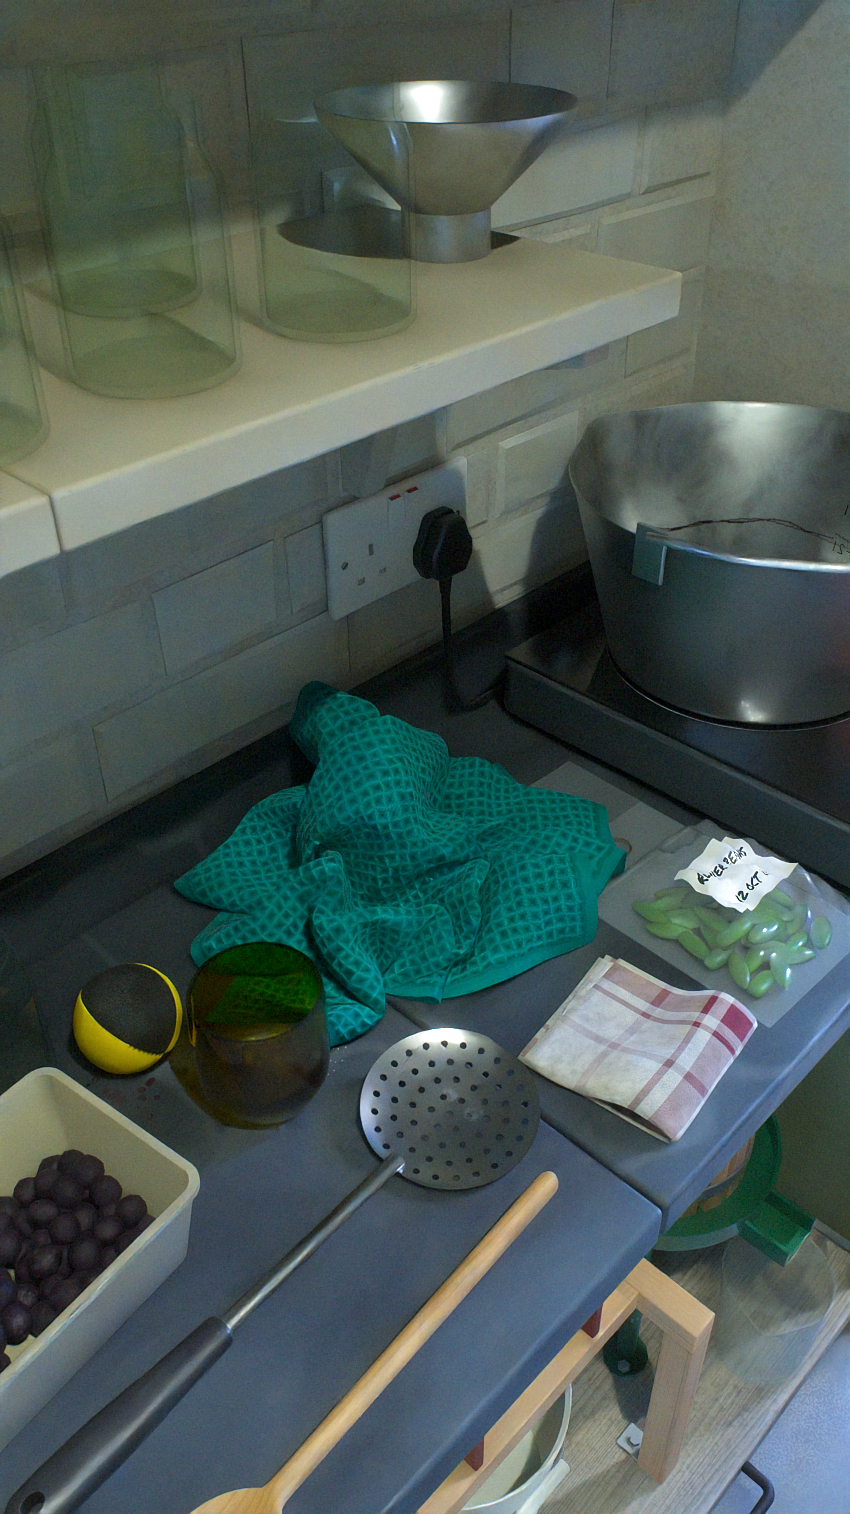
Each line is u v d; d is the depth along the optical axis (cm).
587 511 89.0
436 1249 64.3
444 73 77.5
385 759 80.6
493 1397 58.3
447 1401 58.0
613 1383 135.6
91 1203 66.5
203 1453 56.2
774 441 104.4
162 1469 55.7
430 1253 64.2
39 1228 63.4
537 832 86.9
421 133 57.3
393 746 81.7
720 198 104.7
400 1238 64.9
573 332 58.5
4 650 72.1
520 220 88.2
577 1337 109.3
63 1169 66.0
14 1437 56.8
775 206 101.5
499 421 96.0
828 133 95.9
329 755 81.7
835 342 103.0
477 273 63.2
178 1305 62.0
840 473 102.9
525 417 98.5
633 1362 137.0
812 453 103.7
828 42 93.0
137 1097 72.5
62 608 73.9
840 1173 145.3
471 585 102.2
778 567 78.3
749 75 98.3
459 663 102.3
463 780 92.9
